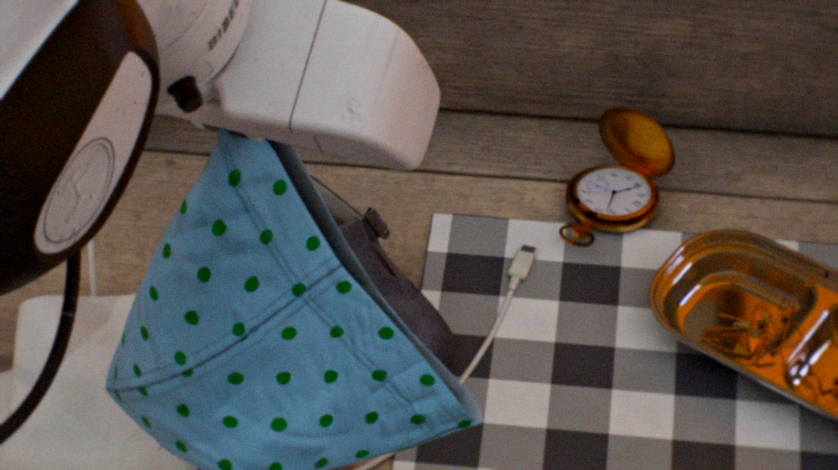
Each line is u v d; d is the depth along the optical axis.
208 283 0.960
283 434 1.005
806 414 1.146
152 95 0.688
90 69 0.645
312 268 0.970
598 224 1.235
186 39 0.734
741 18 1.237
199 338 0.977
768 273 1.204
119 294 1.217
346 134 0.792
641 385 1.161
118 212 1.264
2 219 0.637
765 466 1.121
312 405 1.005
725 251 1.209
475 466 1.124
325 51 0.797
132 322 1.005
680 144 1.299
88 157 0.661
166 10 0.715
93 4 0.648
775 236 1.243
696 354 1.177
